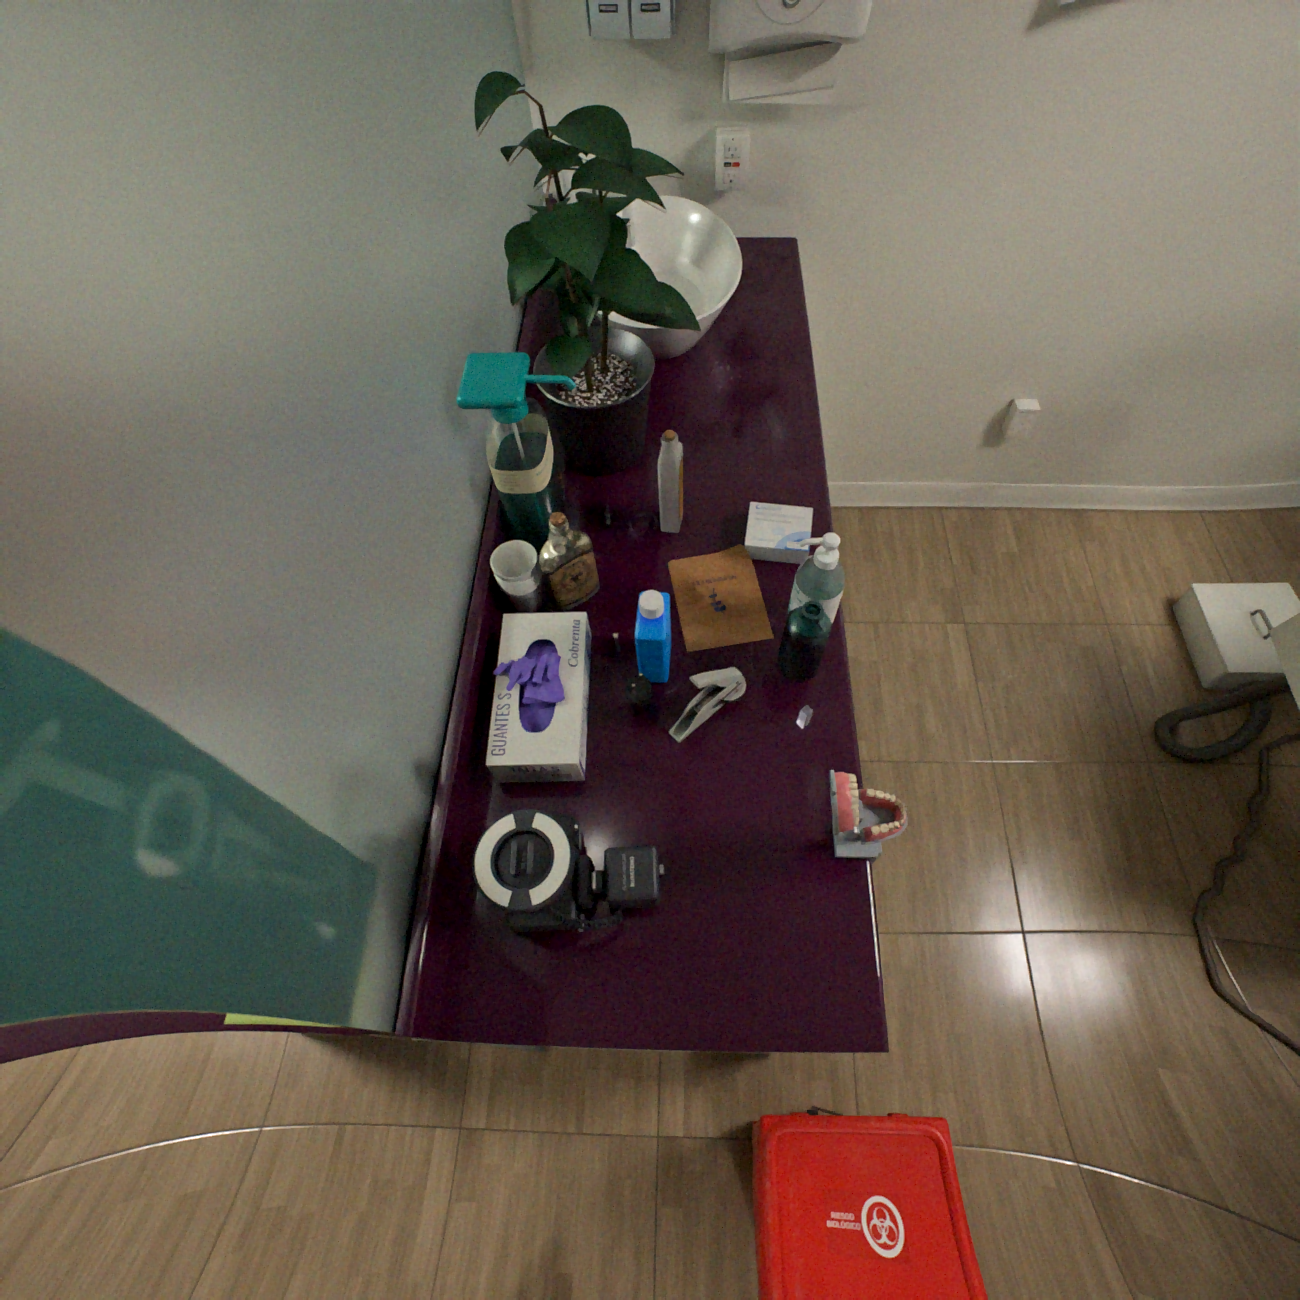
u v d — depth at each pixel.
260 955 0.558
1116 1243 1.519
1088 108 1.471
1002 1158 1.562
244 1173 1.602
